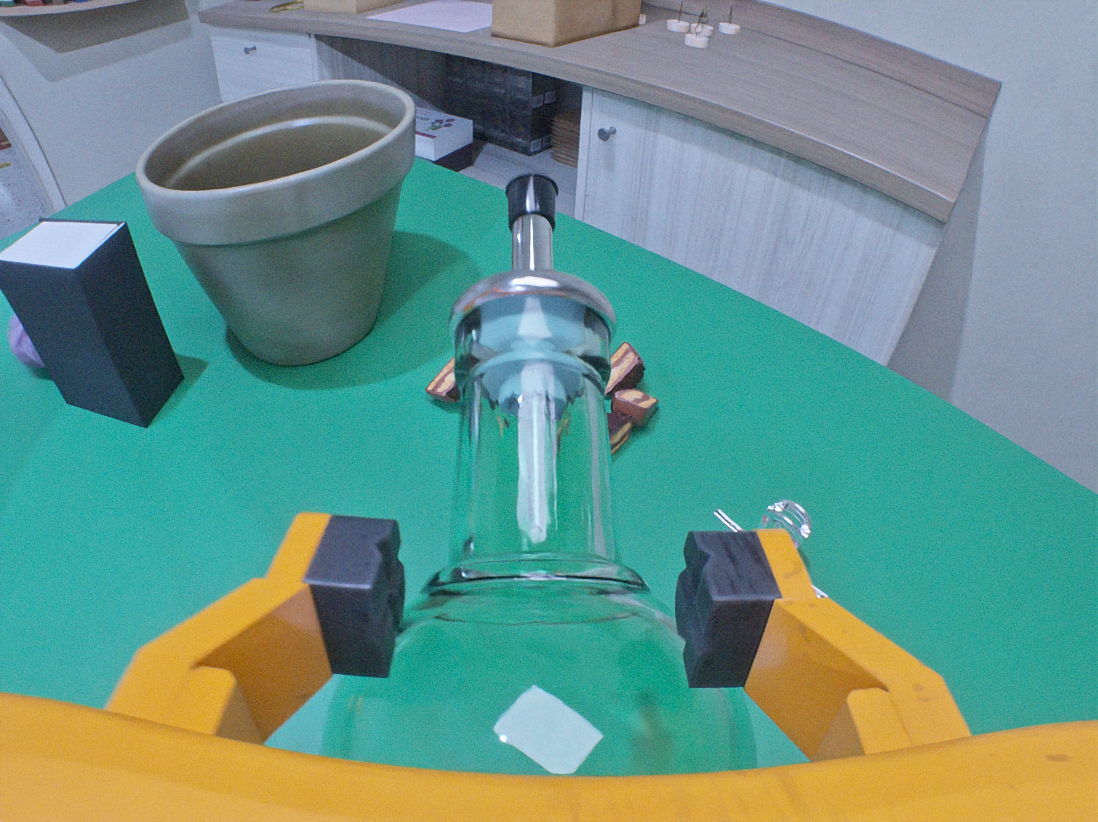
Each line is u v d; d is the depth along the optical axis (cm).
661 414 56.6
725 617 8.1
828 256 81.3
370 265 54.2
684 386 59.1
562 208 132.8
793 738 7.9
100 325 44.2
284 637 7.5
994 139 95.2
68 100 167.5
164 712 5.5
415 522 48.0
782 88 83.8
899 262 74.7
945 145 76.7
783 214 82.1
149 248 74.0
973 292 115.6
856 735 5.8
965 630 42.3
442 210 79.2
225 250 44.6
